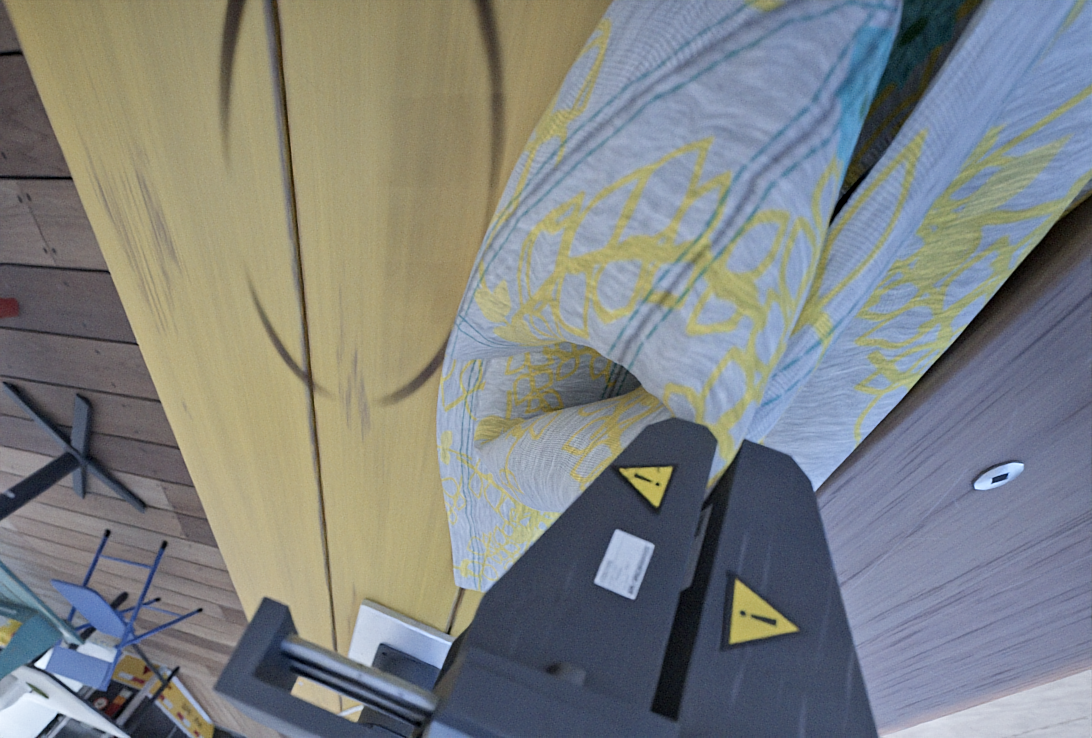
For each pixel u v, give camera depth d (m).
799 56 0.058
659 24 0.067
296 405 0.224
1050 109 0.078
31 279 1.036
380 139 0.136
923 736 1.189
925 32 0.080
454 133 0.130
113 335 1.080
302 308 0.187
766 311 0.064
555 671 0.055
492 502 0.213
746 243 0.063
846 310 0.071
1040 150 0.081
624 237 0.074
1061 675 0.157
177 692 3.567
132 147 0.160
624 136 0.071
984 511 0.126
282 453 0.253
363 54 0.124
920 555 0.142
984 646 0.158
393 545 0.282
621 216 0.073
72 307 1.058
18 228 0.947
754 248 0.063
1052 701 0.974
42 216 0.908
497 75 0.118
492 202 0.138
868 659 0.180
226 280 0.186
